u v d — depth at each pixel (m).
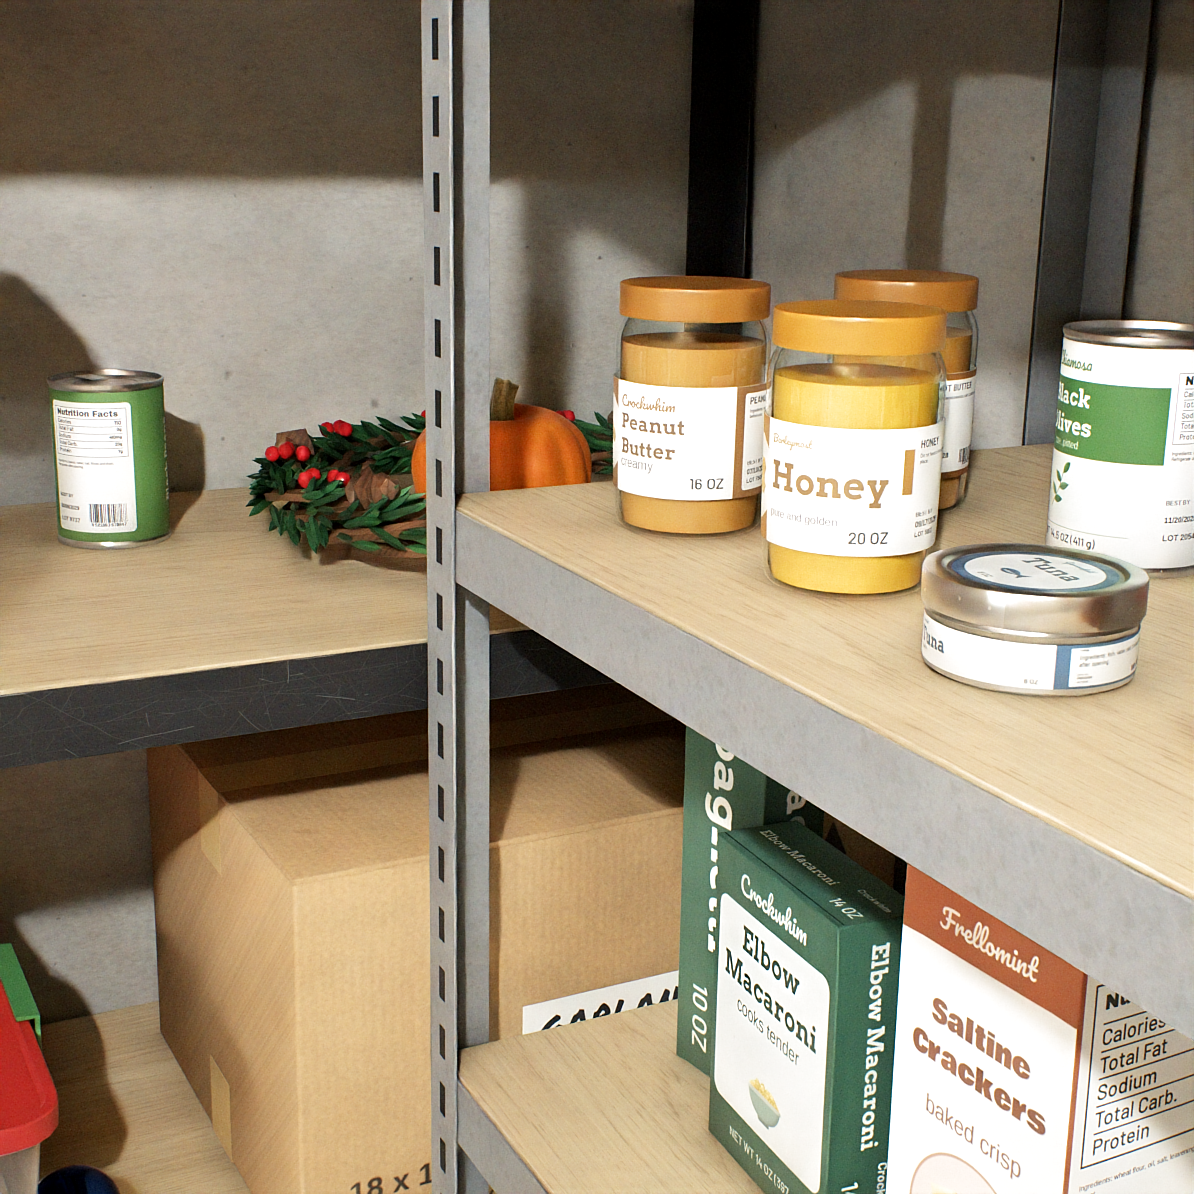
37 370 1.345
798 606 0.781
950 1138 0.788
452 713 0.992
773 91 1.491
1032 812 0.559
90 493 1.204
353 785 1.213
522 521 0.932
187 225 1.369
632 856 1.175
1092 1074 0.721
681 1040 1.077
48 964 1.463
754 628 0.746
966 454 0.964
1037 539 0.911
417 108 1.427
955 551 0.714
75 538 1.216
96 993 1.488
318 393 1.447
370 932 1.097
